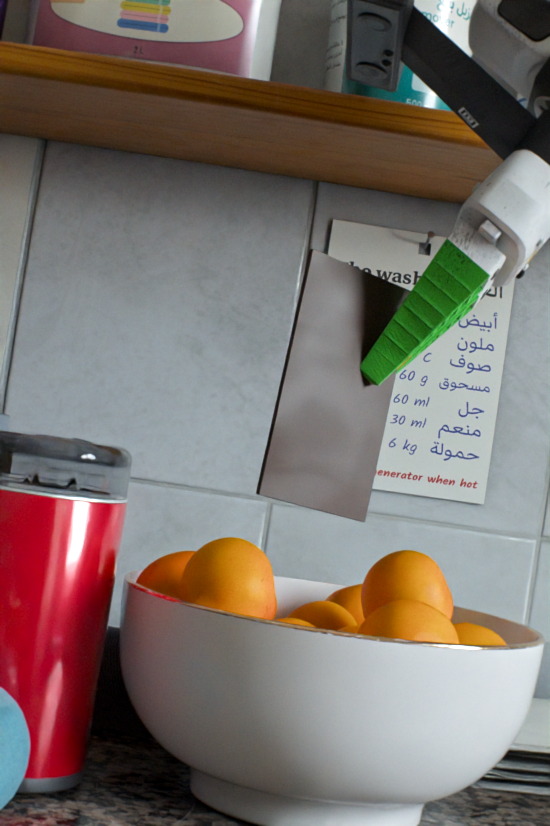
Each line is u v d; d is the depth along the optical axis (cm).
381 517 99.9
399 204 100.4
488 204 64.2
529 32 67.2
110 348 98.9
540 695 100.2
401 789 59.7
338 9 88.4
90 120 89.9
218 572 59.9
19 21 99.1
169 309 99.2
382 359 67.3
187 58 85.4
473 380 100.1
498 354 100.3
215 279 99.5
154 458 98.9
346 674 57.3
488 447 100.0
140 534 98.7
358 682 57.3
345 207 100.1
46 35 86.2
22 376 98.5
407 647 57.6
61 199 99.0
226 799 63.1
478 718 59.7
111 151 99.3
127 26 85.4
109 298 99.0
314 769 58.3
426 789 60.4
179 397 99.1
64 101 85.3
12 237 98.7
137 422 98.9
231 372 99.4
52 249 98.8
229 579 59.7
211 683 58.8
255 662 57.9
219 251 99.5
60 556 61.1
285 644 57.5
